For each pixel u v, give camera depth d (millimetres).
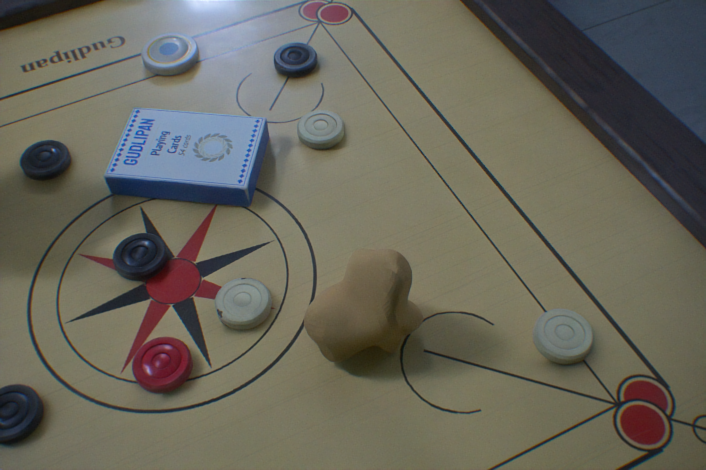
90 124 534
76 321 438
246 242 468
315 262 457
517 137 513
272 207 484
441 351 419
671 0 1560
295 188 493
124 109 542
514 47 559
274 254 462
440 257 457
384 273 372
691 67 1438
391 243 464
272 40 583
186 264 459
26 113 543
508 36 561
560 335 413
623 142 490
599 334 422
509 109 530
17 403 399
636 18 1529
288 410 401
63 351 426
